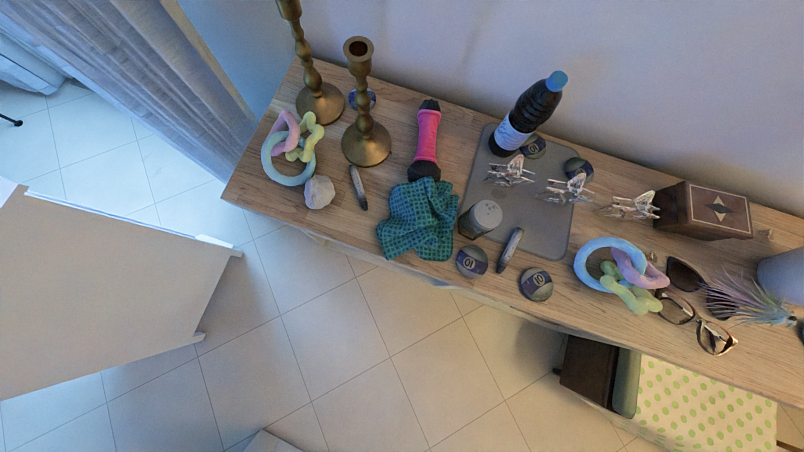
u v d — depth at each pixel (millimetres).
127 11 346
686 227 434
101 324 678
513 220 456
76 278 590
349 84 515
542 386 1143
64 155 1314
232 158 867
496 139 454
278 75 647
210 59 411
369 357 1143
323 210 450
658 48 331
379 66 511
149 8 359
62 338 600
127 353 782
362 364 1135
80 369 661
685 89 364
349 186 462
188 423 1056
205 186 1304
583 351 1007
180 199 1282
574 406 1129
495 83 458
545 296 420
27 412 1043
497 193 468
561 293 431
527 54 393
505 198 466
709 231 419
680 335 422
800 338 429
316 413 1083
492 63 425
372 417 1088
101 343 694
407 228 406
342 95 500
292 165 468
